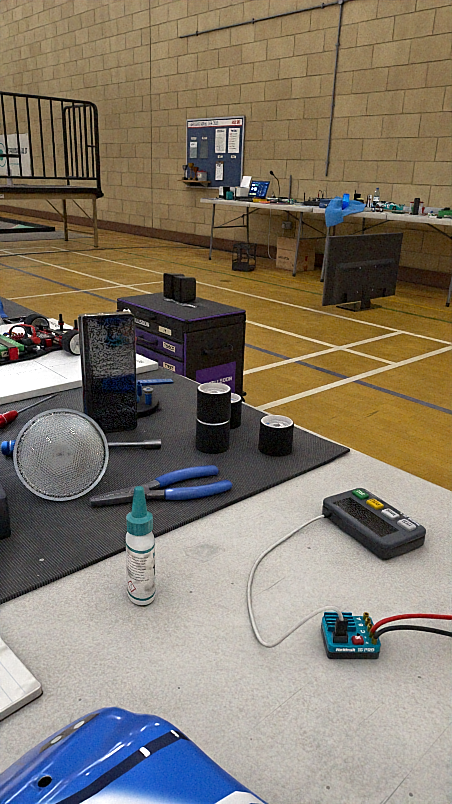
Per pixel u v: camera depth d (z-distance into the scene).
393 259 5.164
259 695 0.390
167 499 0.605
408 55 5.886
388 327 4.464
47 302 4.897
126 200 10.118
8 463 0.672
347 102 6.513
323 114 6.779
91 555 0.518
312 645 0.433
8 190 7.314
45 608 0.460
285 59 7.008
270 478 0.658
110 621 0.449
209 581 0.496
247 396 2.992
